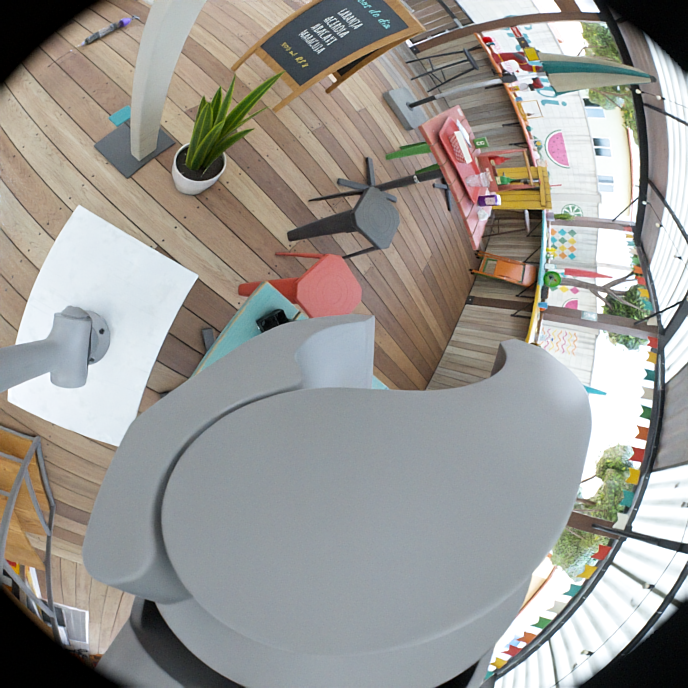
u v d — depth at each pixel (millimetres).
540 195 1506
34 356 119
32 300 185
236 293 1080
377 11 299
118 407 334
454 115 814
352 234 1485
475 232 1056
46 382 218
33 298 186
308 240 1293
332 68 638
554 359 62
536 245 2712
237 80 692
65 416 247
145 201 687
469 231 1019
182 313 923
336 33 444
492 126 2059
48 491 390
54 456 480
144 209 695
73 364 195
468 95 1792
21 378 95
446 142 772
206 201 872
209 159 624
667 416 912
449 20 780
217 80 627
